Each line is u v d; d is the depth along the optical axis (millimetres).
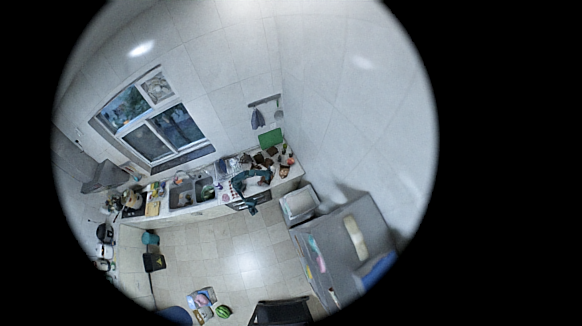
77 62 336
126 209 1542
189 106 1076
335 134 672
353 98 448
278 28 744
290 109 1211
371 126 395
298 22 532
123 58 600
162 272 1418
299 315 650
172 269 1467
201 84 968
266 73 1042
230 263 1486
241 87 1086
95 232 1090
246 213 1976
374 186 431
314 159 1062
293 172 1409
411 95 183
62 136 618
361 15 213
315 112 809
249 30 753
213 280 1320
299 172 1389
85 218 1029
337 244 383
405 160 251
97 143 952
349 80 429
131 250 1337
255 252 1541
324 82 600
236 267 1431
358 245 320
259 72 1022
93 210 1274
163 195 1547
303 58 676
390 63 215
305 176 1418
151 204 1517
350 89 445
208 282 1300
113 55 547
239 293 1137
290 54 789
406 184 247
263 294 1077
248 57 906
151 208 1474
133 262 1212
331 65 492
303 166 1389
